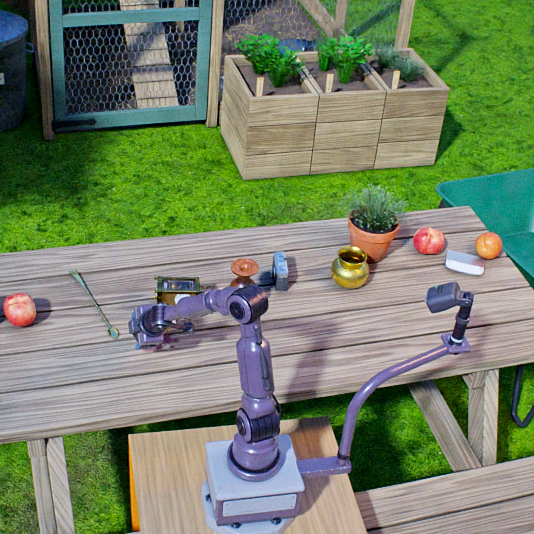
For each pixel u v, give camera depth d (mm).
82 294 2545
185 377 2323
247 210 4258
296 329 2501
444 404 2790
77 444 3074
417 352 2465
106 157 4531
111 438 3109
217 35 4519
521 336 2550
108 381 2289
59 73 4407
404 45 4853
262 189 4408
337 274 2617
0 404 2194
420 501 2436
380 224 2691
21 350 2350
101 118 4629
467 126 5098
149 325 2158
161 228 4093
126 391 2267
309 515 2242
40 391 2241
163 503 2235
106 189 4294
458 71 5675
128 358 2360
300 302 2593
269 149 4382
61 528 2275
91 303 2518
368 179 4558
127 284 2595
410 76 4594
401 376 2395
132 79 5215
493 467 2549
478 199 3602
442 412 2762
